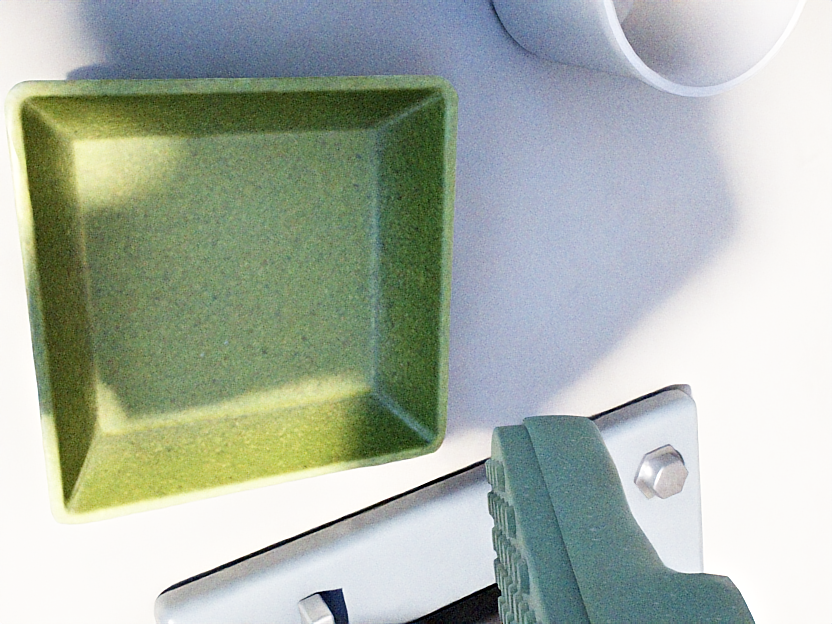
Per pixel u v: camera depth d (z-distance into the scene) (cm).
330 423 21.7
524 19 20.4
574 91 23.2
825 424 31.1
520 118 22.7
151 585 22.1
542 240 24.0
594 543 7.7
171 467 19.9
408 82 19.0
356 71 20.6
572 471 8.9
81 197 18.4
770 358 29.0
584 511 8.2
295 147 19.9
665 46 21.1
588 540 7.8
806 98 26.5
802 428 30.7
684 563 28.3
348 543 22.8
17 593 20.7
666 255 26.0
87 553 21.2
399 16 20.7
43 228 17.2
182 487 19.6
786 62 25.8
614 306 25.7
